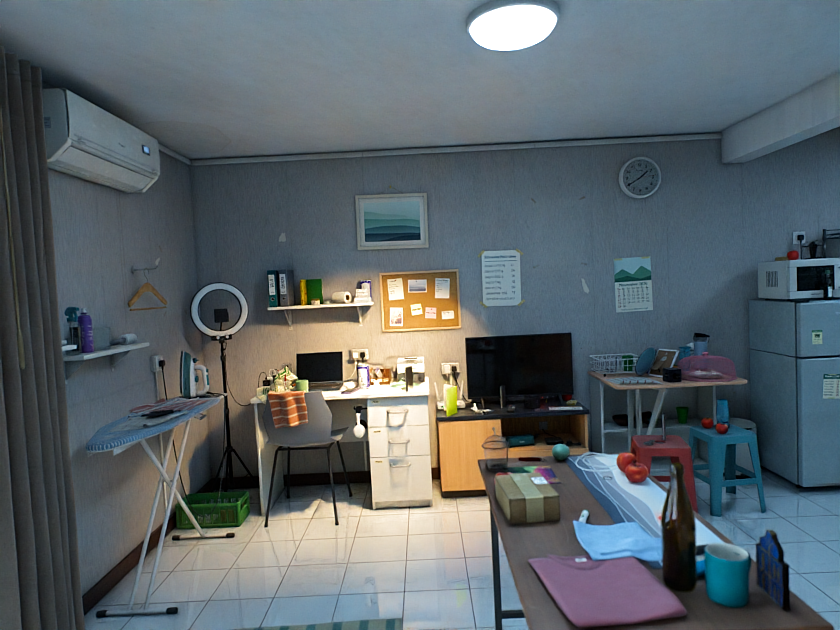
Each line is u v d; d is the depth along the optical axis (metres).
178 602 2.632
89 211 2.774
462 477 3.702
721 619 1.085
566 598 1.151
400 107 3.095
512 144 3.989
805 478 3.523
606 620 1.075
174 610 2.530
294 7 1.952
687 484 3.092
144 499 3.165
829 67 2.804
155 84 2.588
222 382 4.108
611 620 1.076
